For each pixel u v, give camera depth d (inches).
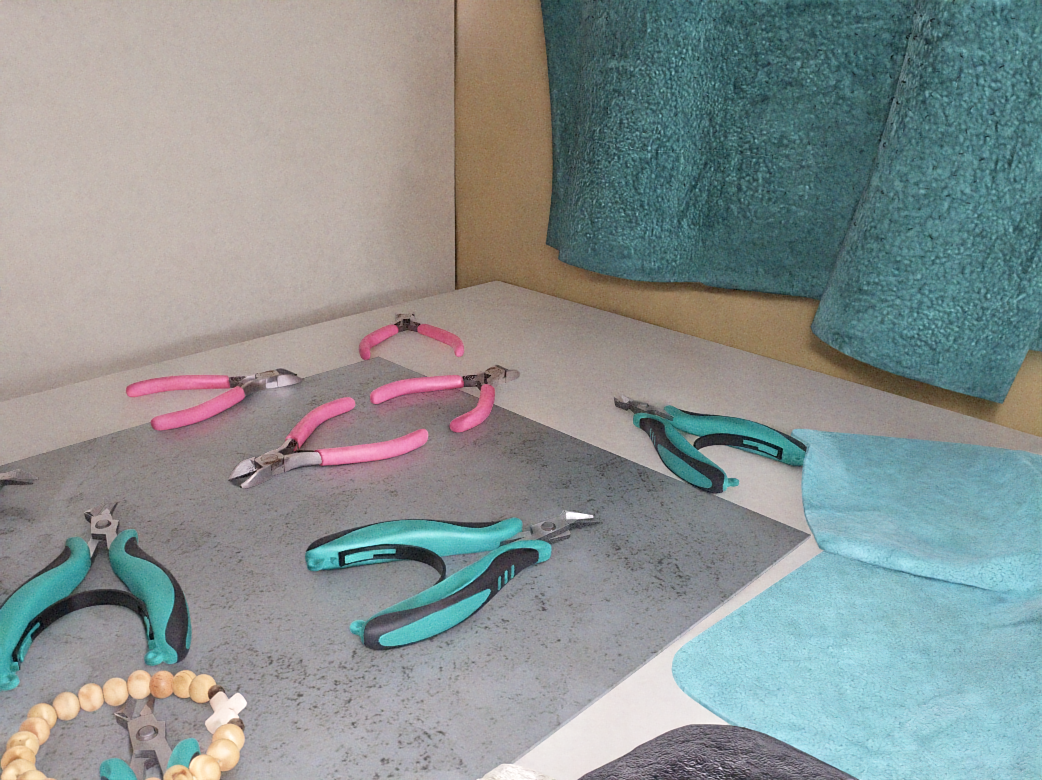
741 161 22.41
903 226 18.15
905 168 17.94
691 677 13.20
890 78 20.05
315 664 13.26
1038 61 16.28
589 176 23.76
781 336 27.29
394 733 11.99
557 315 30.31
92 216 25.91
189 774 10.11
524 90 32.02
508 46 32.01
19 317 25.20
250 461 18.82
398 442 19.71
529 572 15.71
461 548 15.92
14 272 24.75
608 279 31.58
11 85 23.31
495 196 34.50
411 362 25.73
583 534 16.94
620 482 18.94
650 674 13.38
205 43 26.85
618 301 31.53
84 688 11.86
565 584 15.39
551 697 12.73
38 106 23.96
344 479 18.78
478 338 27.87
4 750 11.38
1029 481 18.11
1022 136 16.72
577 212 24.28
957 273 17.85
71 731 11.77
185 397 22.95
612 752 11.88
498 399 23.30
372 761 11.50
